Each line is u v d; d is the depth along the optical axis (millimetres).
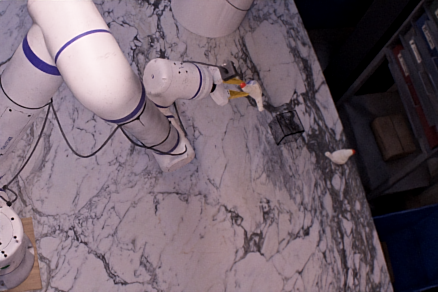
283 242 1755
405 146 2534
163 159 1571
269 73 2016
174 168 1604
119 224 1769
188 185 1829
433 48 2014
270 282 1700
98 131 1899
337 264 1726
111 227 1764
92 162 1853
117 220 1774
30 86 1218
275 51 2057
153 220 1777
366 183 2705
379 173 2556
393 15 2242
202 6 1925
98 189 1815
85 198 1801
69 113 1923
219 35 2060
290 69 2027
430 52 2036
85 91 1063
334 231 1773
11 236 1438
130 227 1766
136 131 1307
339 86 2768
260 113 1947
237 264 1723
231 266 1720
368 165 2572
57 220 1769
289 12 2137
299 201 1815
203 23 2002
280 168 1862
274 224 1780
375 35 2398
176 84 1535
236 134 1910
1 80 1275
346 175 1858
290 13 2135
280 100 1971
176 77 1530
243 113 1944
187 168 1853
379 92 2918
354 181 1849
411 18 2105
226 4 1879
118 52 1080
